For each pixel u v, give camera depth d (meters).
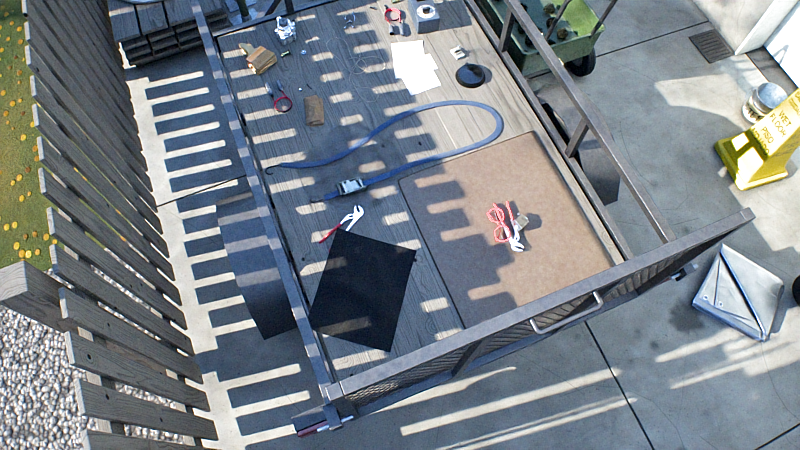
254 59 2.496
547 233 2.201
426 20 2.553
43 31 1.921
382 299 2.074
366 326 2.048
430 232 2.199
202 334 2.536
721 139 2.951
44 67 1.817
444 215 2.227
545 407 2.413
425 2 2.597
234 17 3.326
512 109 2.453
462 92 2.487
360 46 2.594
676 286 2.644
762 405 2.410
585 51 2.831
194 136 2.978
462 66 2.521
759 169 2.765
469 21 2.666
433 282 2.119
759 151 2.724
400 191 2.278
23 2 1.832
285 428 2.371
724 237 1.540
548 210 2.242
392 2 2.695
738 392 2.435
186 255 2.695
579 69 3.077
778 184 2.883
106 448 1.311
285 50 2.585
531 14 2.993
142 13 2.902
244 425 2.373
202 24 2.250
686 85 3.148
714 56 3.235
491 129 2.407
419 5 2.589
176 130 2.994
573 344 2.528
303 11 2.683
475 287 2.104
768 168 2.787
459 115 2.434
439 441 2.354
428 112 2.443
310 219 2.224
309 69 2.538
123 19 2.885
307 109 2.418
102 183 2.028
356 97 2.470
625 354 2.509
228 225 2.137
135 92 3.100
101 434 1.314
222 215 2.168
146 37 2.928
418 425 2.381
